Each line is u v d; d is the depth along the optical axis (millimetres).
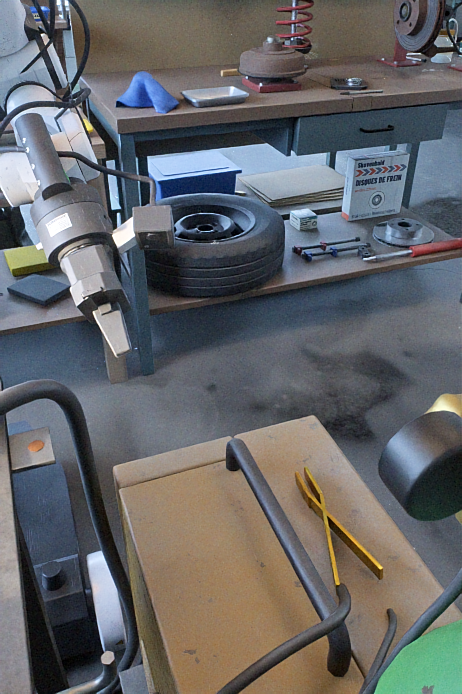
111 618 1168
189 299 2020
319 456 833
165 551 705
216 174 2605
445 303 2476
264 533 726
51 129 808
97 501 808
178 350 2193
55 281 1993
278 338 2259
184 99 1725
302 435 868
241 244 1973
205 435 1824
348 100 1753
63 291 1949
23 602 445
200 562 693
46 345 2216
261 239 2009
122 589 962
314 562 693
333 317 2383
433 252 2302
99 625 1162
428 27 1921
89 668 1247
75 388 2009
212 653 606
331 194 2835
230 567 687
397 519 1565
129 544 795
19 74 879
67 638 1164
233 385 2025
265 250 2004
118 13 1972
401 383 2036
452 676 311
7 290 1985
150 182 746
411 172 2641
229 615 639
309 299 2499
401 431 271
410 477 260
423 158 4056
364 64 2188
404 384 2032
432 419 269
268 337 2264
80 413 715
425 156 4093
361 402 1954
